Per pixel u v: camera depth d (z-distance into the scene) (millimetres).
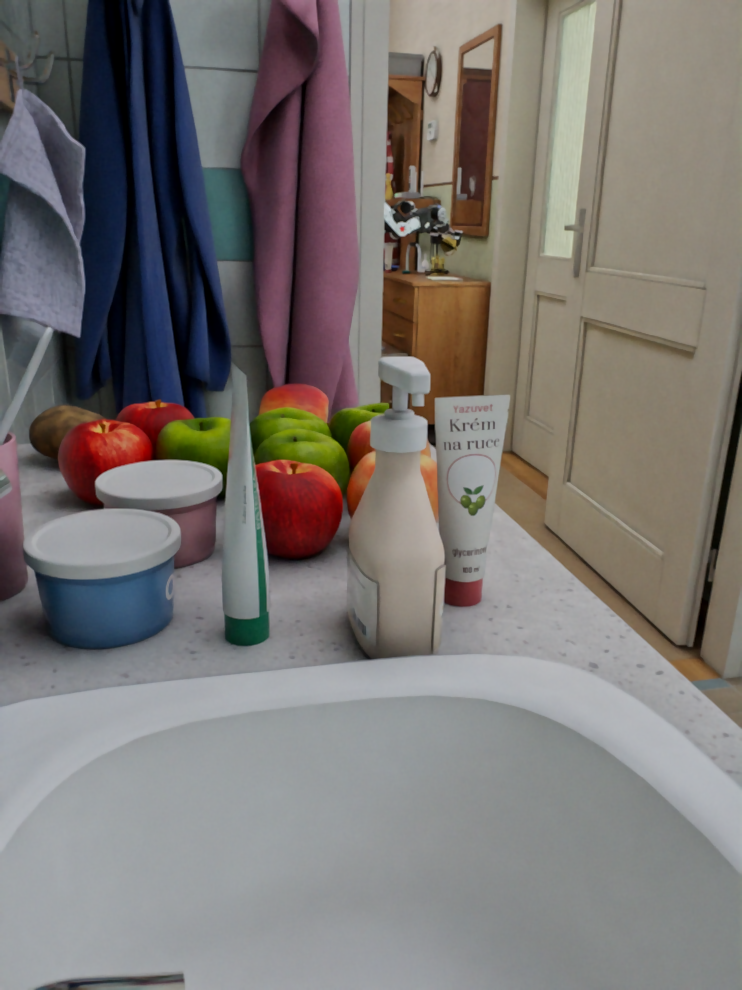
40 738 355
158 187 1235
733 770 366
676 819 328
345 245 1313
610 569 2472
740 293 1820
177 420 696
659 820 337
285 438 660
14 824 310
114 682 423
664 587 2171
